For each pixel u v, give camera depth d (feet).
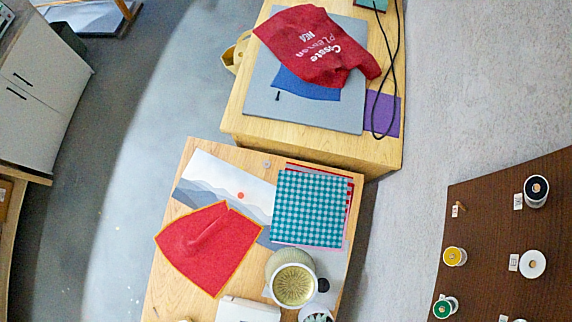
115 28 5.992
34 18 3.424
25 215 4.722
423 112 1.950
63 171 5.054
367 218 2.819
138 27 6.190
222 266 2.290
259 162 2.581
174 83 5.637
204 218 2.412
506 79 0.983
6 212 3.945
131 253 4.586
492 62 1.103
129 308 4.260
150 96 5.553
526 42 0.826
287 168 2.554
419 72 2.132
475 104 1.247
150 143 5.234
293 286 1.801
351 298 2.562
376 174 2.676
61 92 4.780
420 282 1.409
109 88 5.647
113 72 5.780
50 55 4.163
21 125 3.828
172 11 6.315
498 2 1.018
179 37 6.027
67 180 4.994
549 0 0.635
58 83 4.619
